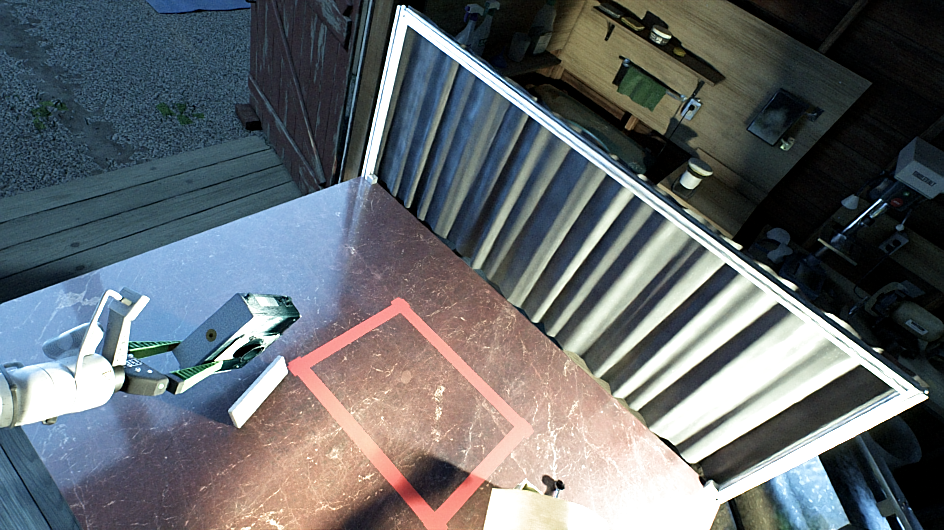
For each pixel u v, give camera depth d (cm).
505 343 165.9
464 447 137.1
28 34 316.7
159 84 324.9
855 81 237.4
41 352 119.2
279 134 296.2
